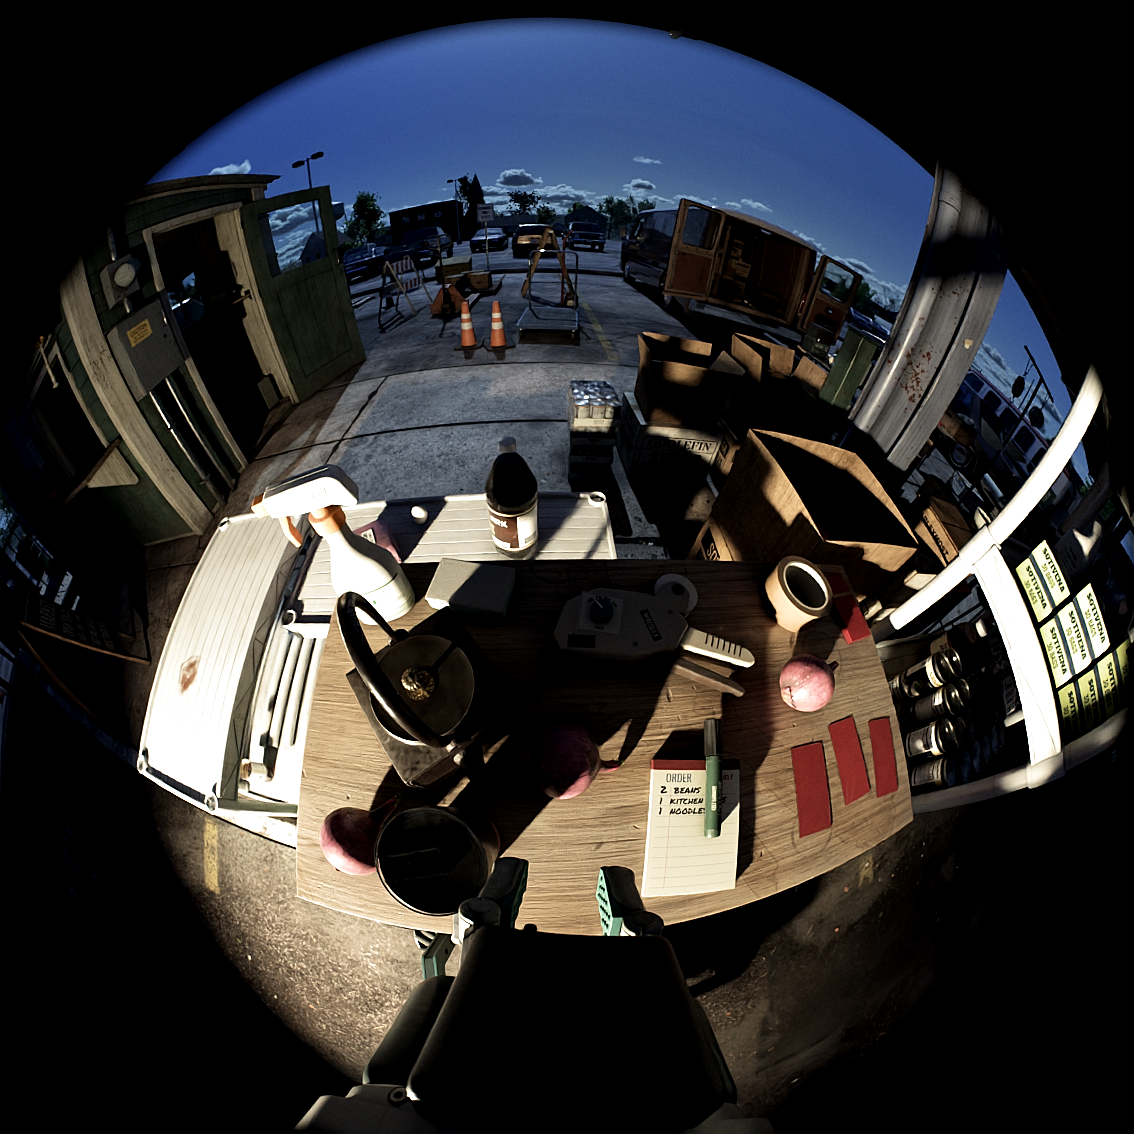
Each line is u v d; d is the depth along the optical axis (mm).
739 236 3352
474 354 2612
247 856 711
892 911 557
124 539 1331
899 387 645
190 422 1158
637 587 453
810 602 439
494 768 334
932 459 2593
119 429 673
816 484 762
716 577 466
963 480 1713
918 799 321
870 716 351
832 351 4754
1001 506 1579
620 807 315
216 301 1244
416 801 310
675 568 471
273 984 426
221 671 564
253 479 1748
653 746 348
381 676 172
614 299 4238
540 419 1963
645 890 262
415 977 593
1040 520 309
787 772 324
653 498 1611
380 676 171
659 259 3592
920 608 390
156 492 1121
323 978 515
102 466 665
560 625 380
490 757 340
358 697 272
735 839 284
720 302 3073
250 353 1933
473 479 1652
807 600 447
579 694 378
